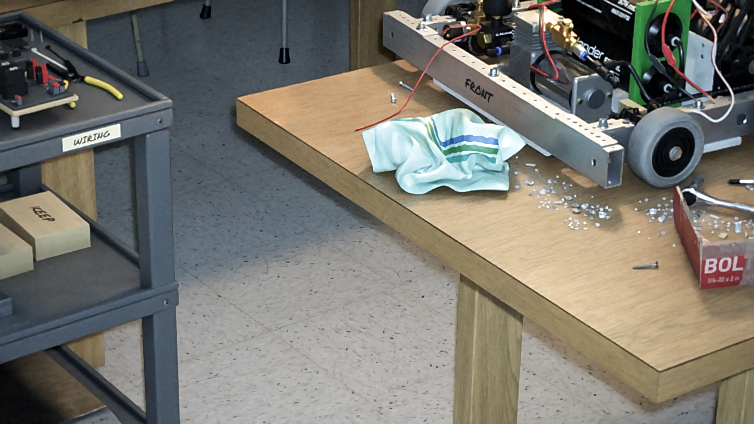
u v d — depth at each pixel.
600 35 2.544
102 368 3.345
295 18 5.027
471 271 2.190
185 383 3.303
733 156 2.436
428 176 2.311
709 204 2.282
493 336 2.790
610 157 2.332
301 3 5.137
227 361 3.375
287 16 4.701
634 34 2.423
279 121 2.516
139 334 3.459
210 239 3.819
